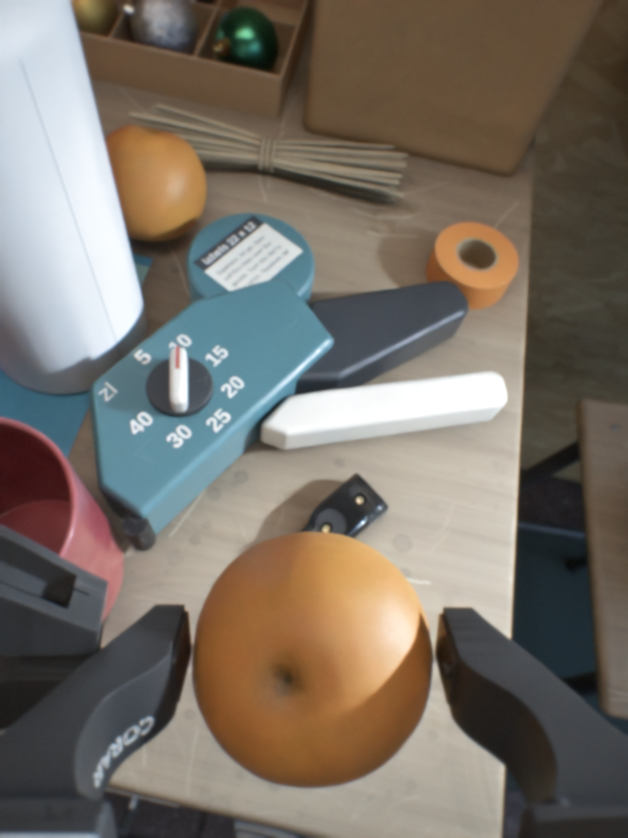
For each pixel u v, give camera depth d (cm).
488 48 38.2
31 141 20.5
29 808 10.1
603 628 53.4
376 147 43.8
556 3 35.3
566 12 35.6
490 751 14.8
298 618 15.0
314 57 41.1
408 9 37.2
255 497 32.8
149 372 30.8
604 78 56.3
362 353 33.3
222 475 33.2
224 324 32.6
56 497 30.7
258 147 42.7
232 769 27.0
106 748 13.9
